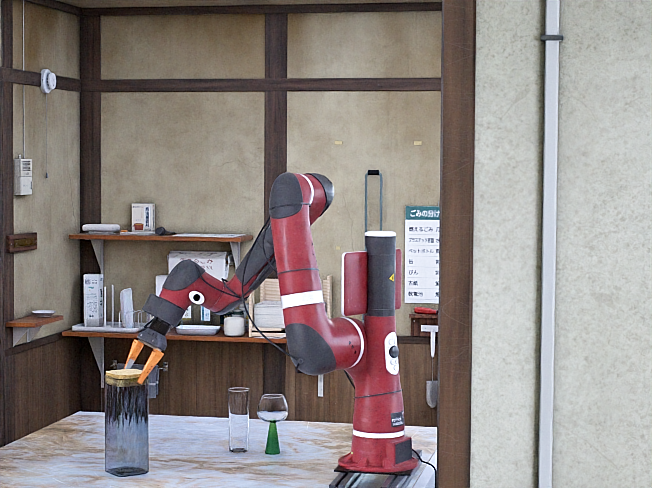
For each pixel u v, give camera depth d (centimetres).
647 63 106.2
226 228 663.4
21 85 606.2
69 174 662.5
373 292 365.1
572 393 108.7
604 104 107.0
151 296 380.5
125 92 669.3
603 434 108.4
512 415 109.7
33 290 623.1
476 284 109.6
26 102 611.8
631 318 107.5
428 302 645.6
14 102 599.3
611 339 107.8
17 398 608.0
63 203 655.8
